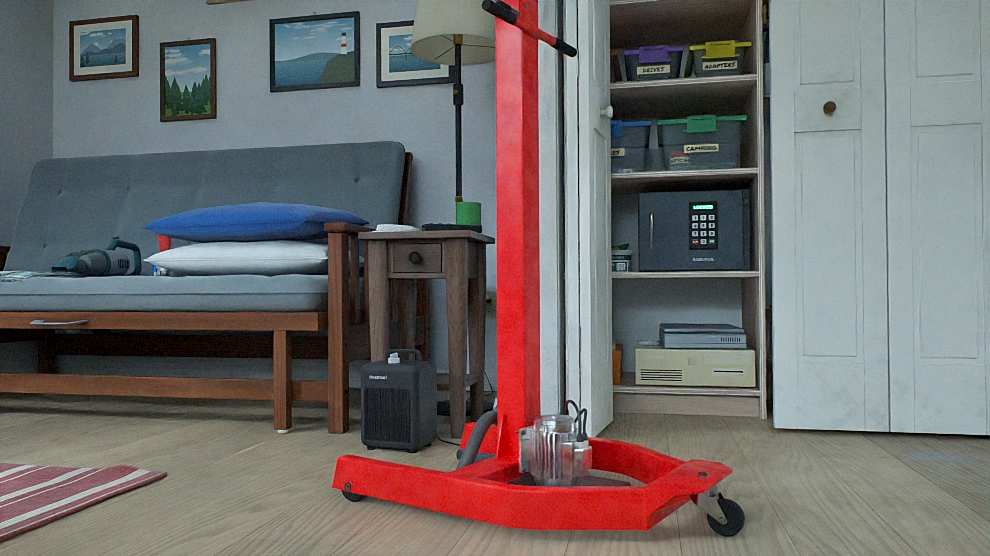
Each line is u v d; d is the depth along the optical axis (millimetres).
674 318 2781
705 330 2355
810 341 2029
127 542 1187
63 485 1514
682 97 2496
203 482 1554
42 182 3072
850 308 2008
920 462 1695
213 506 1381
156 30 3285
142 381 2216
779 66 2054
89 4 3364
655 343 2518
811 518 1290
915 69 1985
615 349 2474
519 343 1400
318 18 3094
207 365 3202
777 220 2050
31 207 3035
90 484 1516
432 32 2347
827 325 2020
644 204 2386
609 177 2161
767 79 2398
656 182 2472
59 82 3394
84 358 3346
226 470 1657
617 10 2431
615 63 2539
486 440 1727
